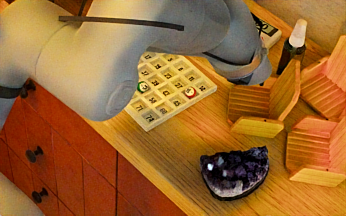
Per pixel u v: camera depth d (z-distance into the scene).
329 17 1.148
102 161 1.158
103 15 0.641
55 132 1.255
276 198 0.959
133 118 1.036
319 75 1.115
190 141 1.016
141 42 0.650
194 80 1.094
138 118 1.023
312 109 1.075
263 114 1.052
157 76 1.090
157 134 1.021
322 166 0.993
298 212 0.945
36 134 1.339
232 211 0.939
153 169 0.981
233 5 0.832
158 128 1.028
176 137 1.019
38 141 1.351
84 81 0.649
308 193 0.968
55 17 0.687
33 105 1.270
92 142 1.149
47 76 0.673
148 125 1.015
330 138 1.024
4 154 1.573
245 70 0.892
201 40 0.744
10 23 0.692
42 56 0.671
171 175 0.973
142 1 0.634
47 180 1.432
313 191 0.971
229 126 1.040
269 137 1.029
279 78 1.058
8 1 1.180
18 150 1.478
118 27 0.636
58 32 0.673
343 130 0.988
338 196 0.968
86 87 0.648
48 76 0.672
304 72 1.084
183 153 1.000
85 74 0.649
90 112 0.662
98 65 0.645
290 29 1.197
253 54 0.875
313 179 0.970
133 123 1.032
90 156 1.187
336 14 1.132
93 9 0.651
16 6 0.701
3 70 0.714
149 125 1.016
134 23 0.633
